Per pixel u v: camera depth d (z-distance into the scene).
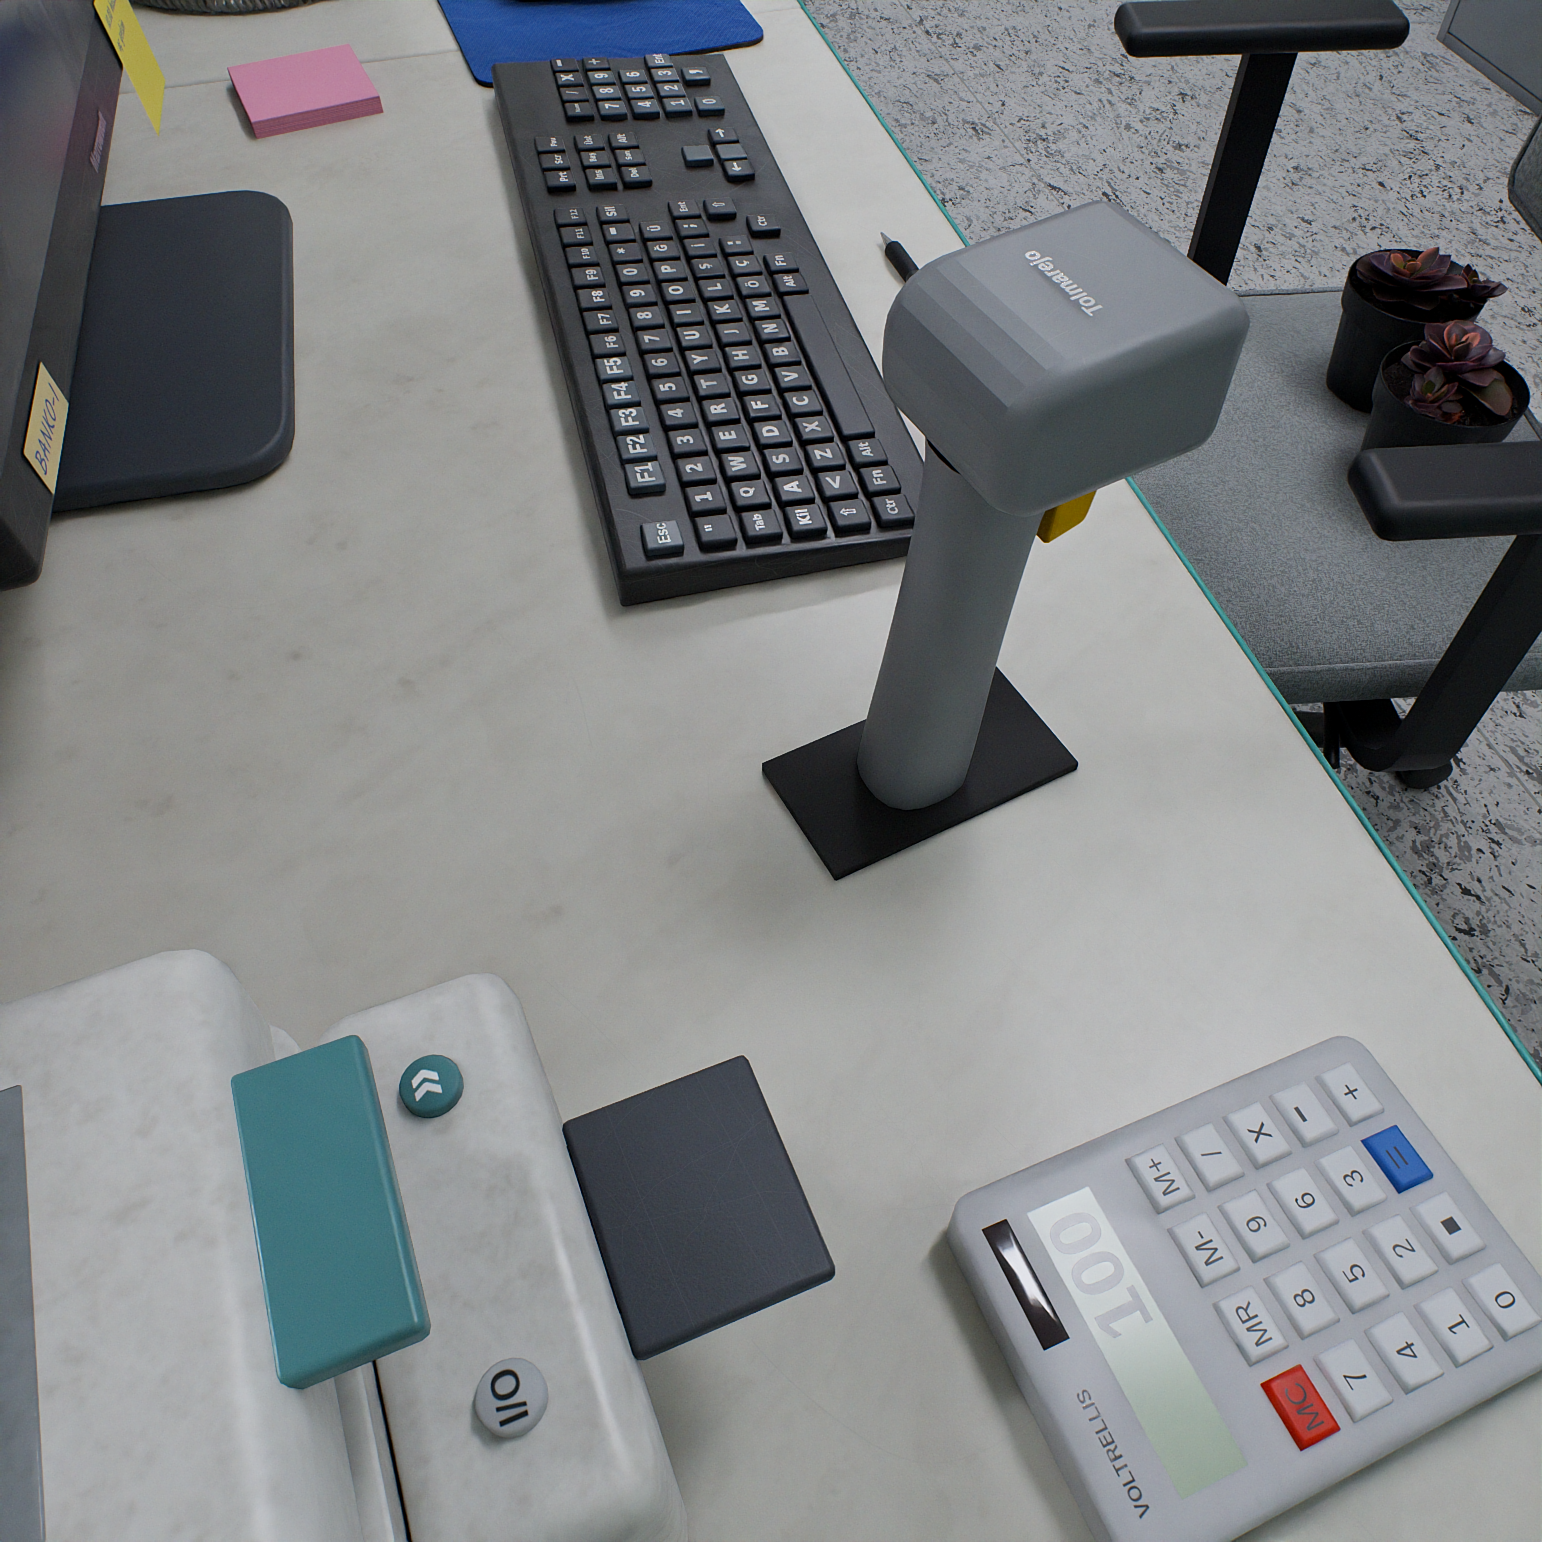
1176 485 0.984
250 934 0.430
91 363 0.599
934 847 0.452
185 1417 0.206
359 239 0.688
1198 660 0.506
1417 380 0.884
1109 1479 0.316
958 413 0.328
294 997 0.416
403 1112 0.289
